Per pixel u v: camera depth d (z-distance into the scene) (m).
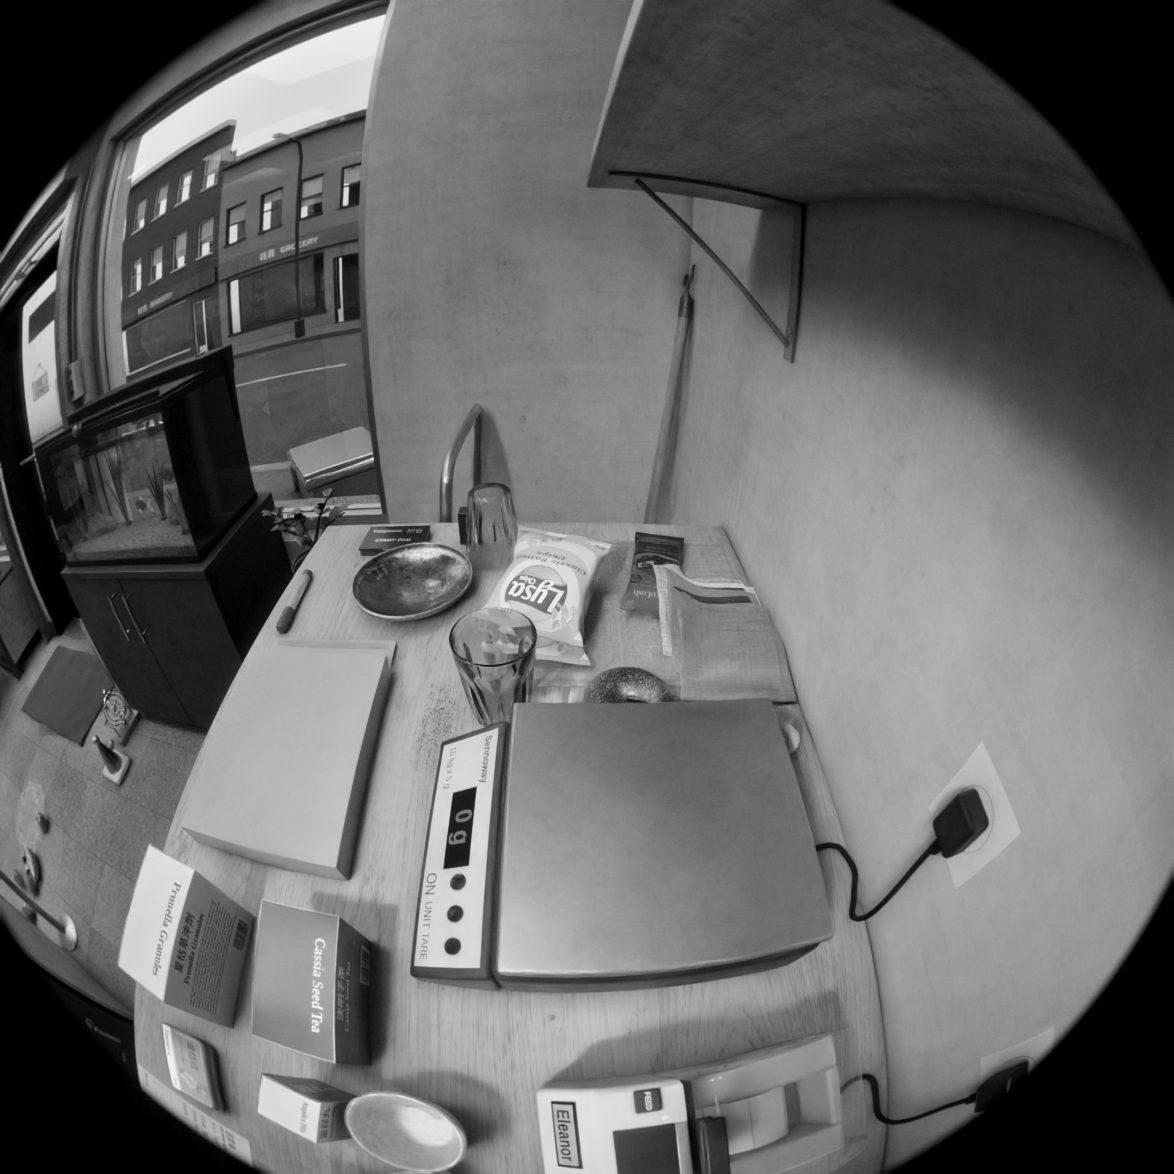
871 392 0.385
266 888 0.337
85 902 0.651
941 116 0.074
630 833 0.332
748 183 0.380
